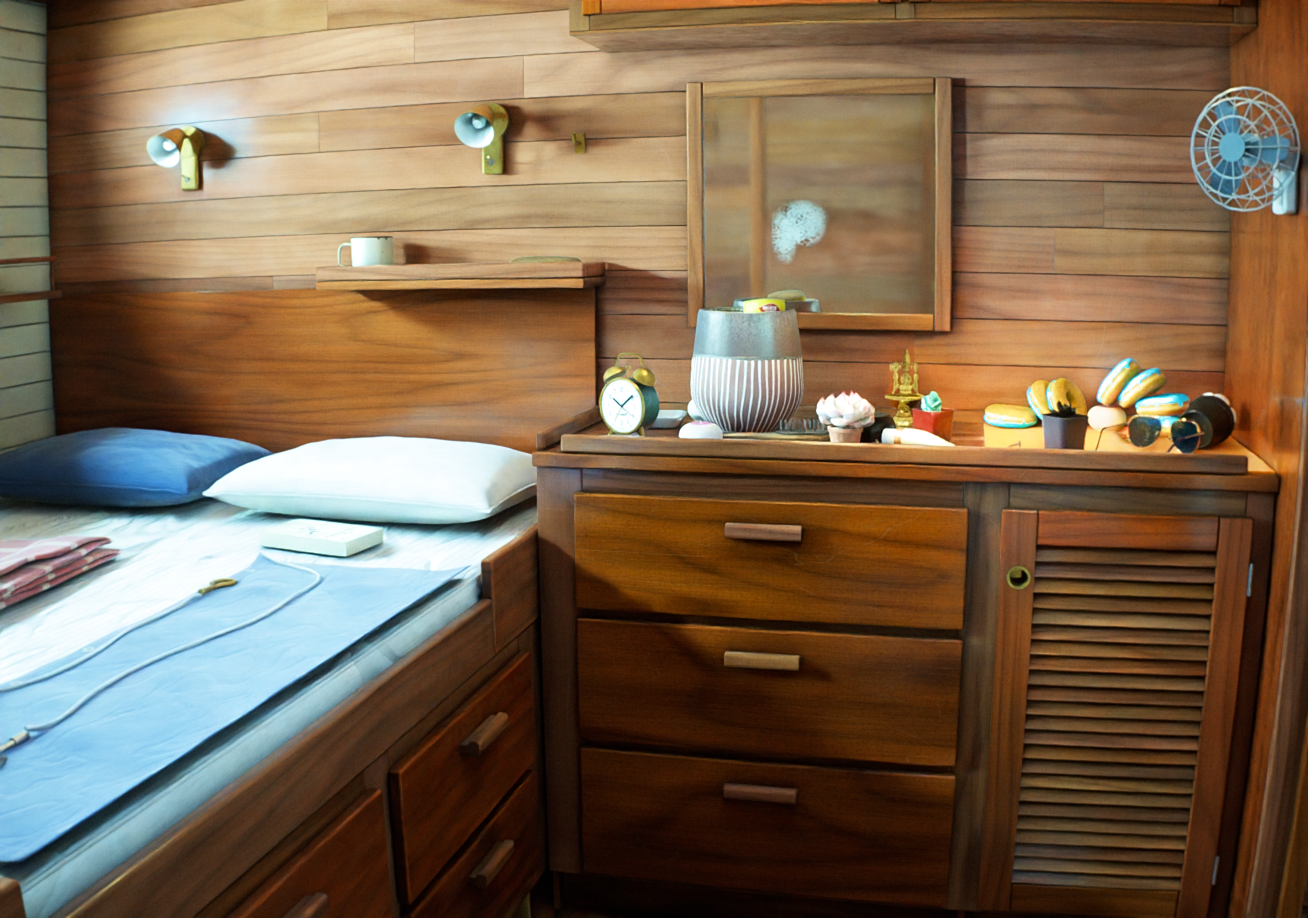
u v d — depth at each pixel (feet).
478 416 8.709
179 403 9.293
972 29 7.049
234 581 6.178
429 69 8.469
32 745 4.111
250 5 8.718
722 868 7.124
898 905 6.974
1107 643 6.430
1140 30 6.792
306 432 9.059
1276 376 6.177
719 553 6.827
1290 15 5.686
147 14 8.937
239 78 8.828
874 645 6.699
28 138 9.109
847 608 6.703
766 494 6.782
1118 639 6.382
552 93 8.289
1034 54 7.507
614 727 7.142
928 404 7.009
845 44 7.751
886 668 6.703
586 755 7.214
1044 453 6.317
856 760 6.830
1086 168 7.544
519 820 6.815
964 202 7.764
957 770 6.765
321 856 4.625
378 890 5.105
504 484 7.575
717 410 7.423
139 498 7.868
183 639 5.332
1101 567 6.372
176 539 7.321
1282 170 5.691
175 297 9.160
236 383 9.141
